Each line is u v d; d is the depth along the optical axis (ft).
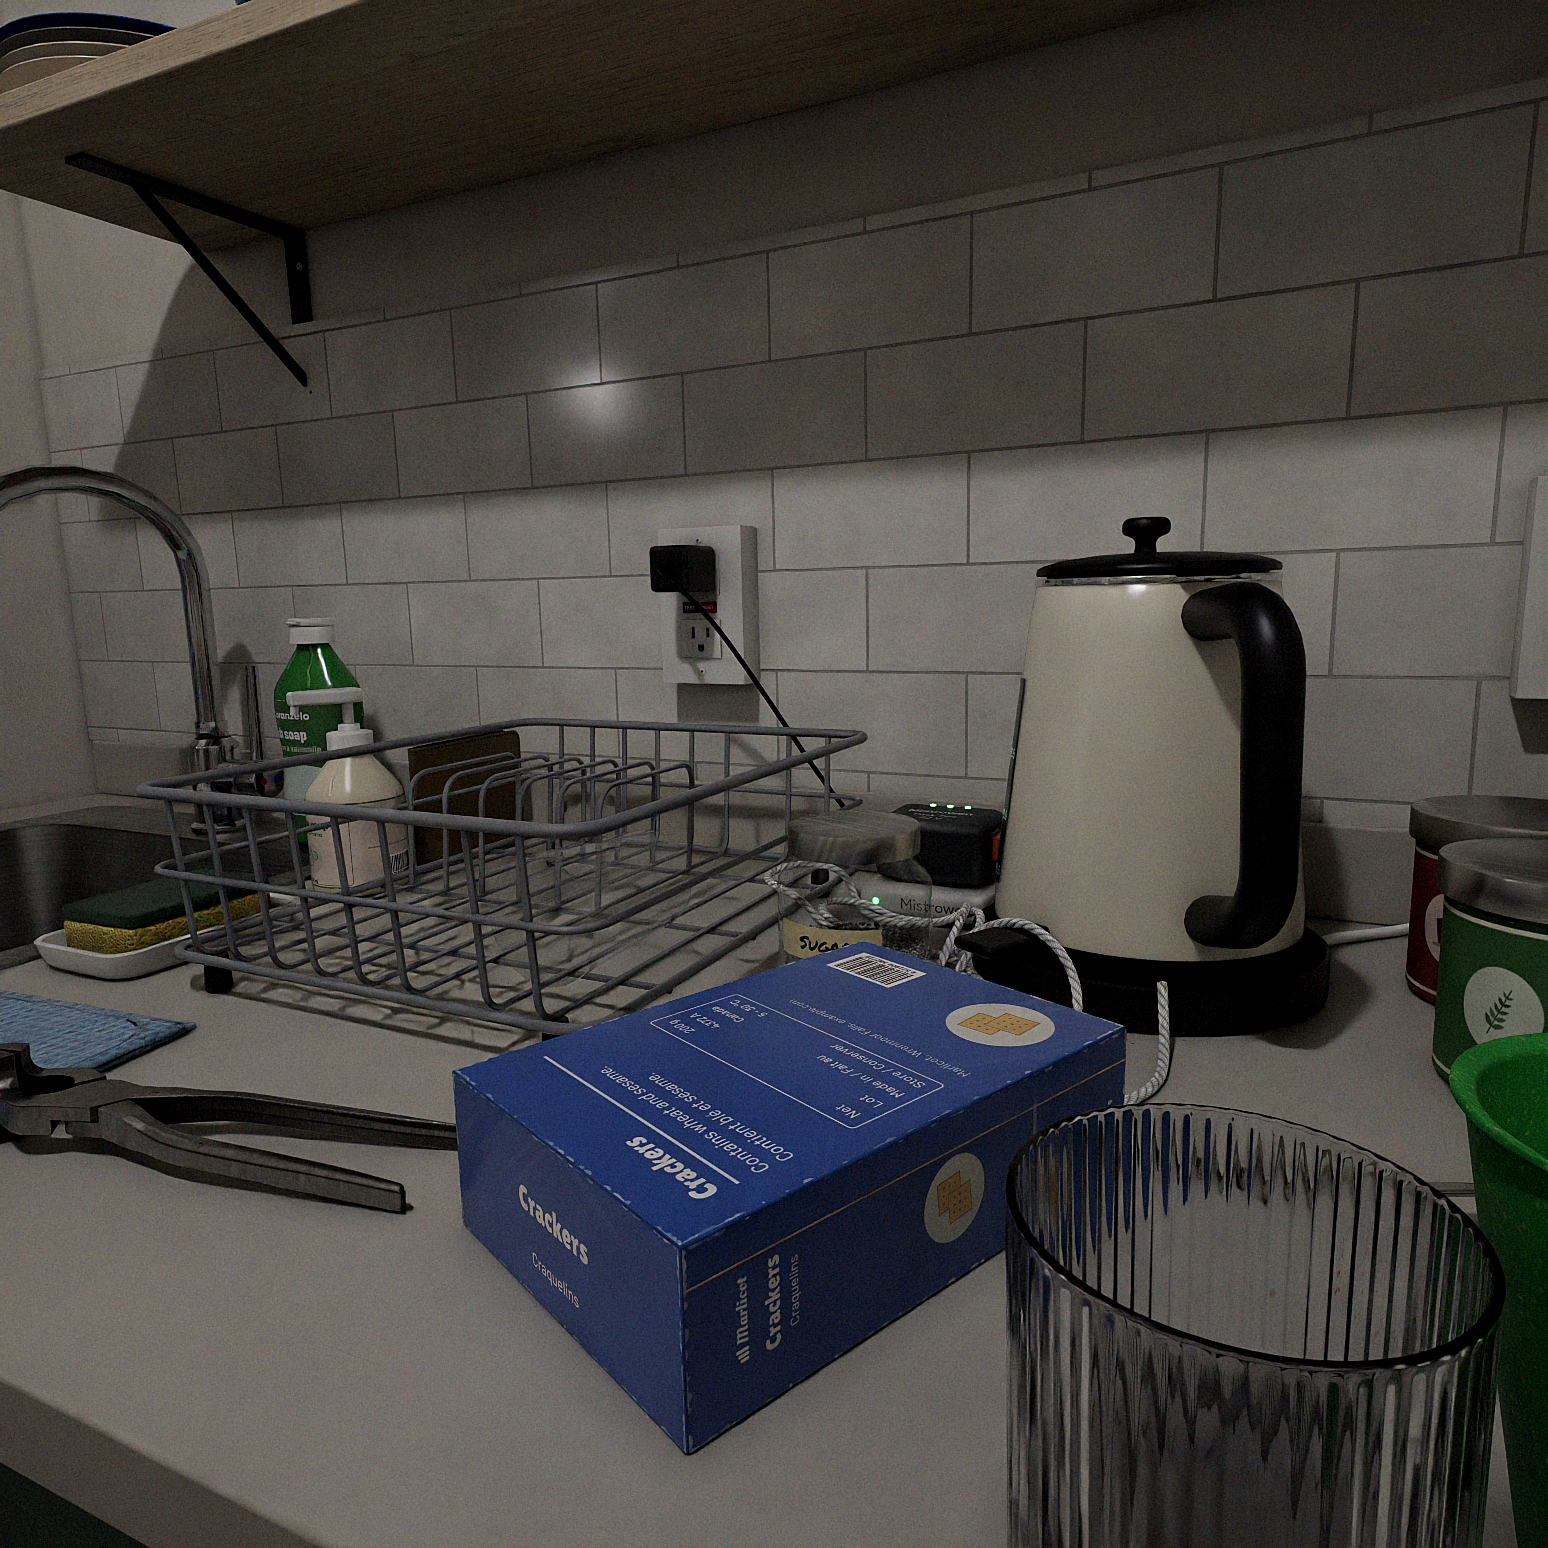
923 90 2.315
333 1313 1.039
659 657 2.820
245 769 2.048
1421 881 1.737
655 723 2.608
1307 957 1.800
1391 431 2.013
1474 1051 0.770
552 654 2.977
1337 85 1.987
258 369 3.312
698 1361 0.850
